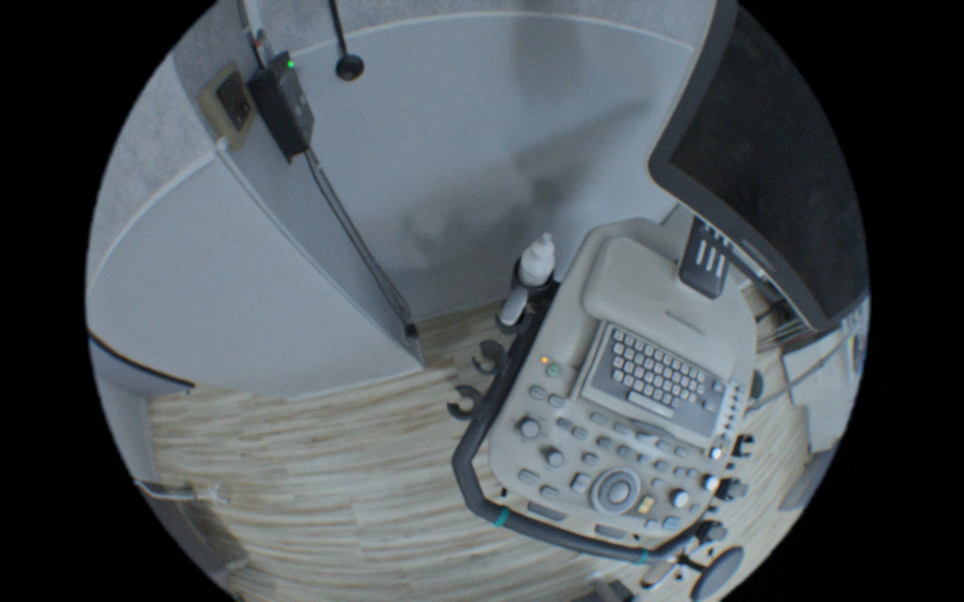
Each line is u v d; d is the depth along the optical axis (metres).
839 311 0.154
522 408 0.405
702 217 0.283
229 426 1.130
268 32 0.209
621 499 0.334
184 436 1.047
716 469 0.338
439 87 0.419
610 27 0.344
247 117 0.205
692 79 0.170
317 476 1.078
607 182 0.811
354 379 1.125
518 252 1.070
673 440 0.369
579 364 0.429
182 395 1.159
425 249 0.870
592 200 0.884
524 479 0.365
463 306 1.389
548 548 0.959
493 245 0.971
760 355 1.296
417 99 0.429
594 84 0.474
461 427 1.207
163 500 0.498
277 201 0.295
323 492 1.047
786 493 0.803
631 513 0.334
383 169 0.550
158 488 0.540
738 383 0.385
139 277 0.221
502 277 1.233
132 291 0.226
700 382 0.377
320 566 0.857
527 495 0.363
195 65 0.103
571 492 0.357
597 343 0.418
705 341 0.400
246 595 0.544
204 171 0.182
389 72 0.365
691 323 0.411
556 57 0.405
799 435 0.998
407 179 0.598
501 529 1.009
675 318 0.416
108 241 0.132
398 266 0.908
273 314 0.466
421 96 0.426
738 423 0.360
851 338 0.551
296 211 0.350
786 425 1.065
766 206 0.200
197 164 0.169
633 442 0.375
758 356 1.294
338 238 0.530
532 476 0.366
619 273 0.446
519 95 0.474
